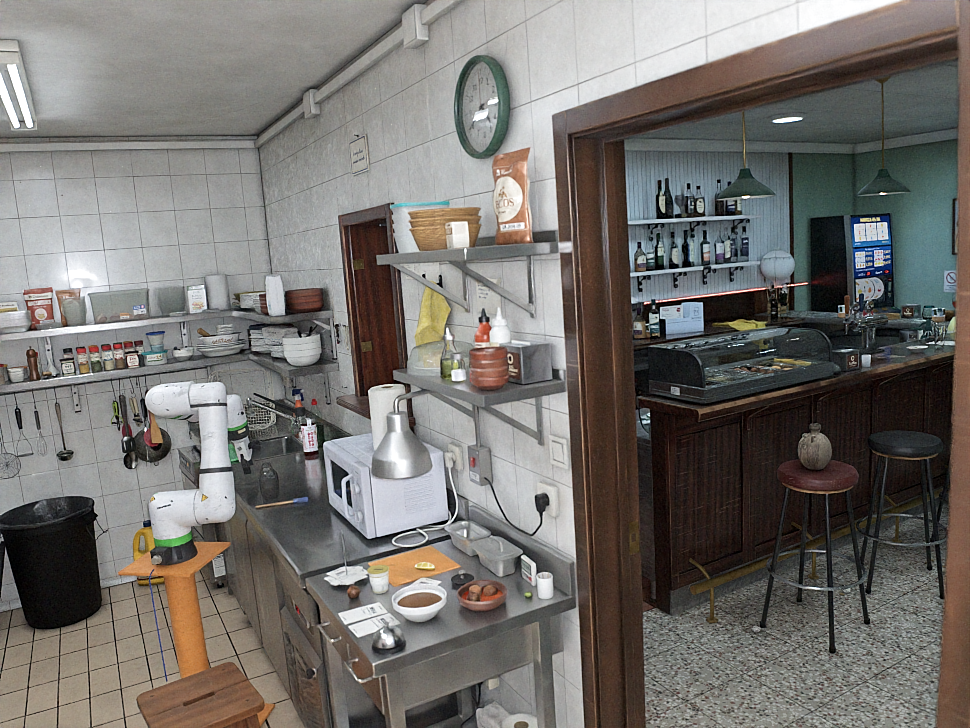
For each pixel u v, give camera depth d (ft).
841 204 23.683
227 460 8.991
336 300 11.659
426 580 7.180
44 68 8.789
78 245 13.445
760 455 12.284
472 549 7.662
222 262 14.723
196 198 14.355
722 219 20.330
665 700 9.510
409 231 7.135
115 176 13.619
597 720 6.620
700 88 4.537
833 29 3.699
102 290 13.723
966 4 3.121
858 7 3.611
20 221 12.948
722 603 11.937
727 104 4.709
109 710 10.067
